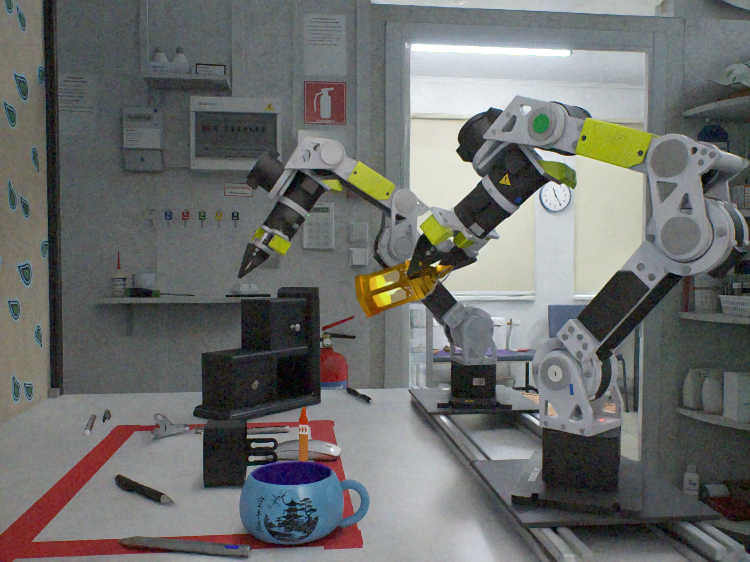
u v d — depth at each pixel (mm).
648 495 740
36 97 1365
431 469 948
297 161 1123
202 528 739
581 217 6021
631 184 6063
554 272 6029
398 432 1149
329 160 1133
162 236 2346
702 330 2594
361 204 2423
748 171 2588
